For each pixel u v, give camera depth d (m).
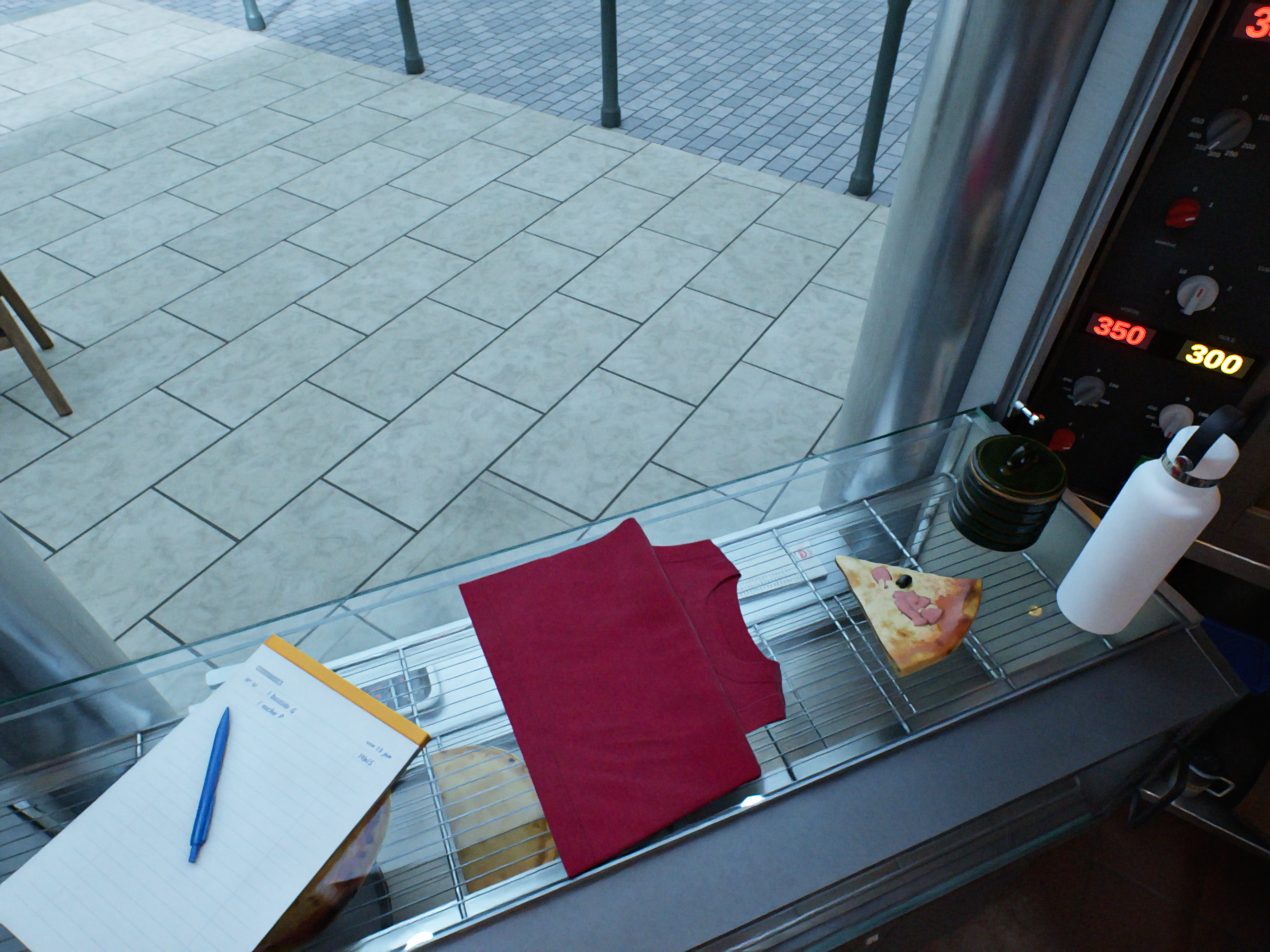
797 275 3.297
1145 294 1.004
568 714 0.780
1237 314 0.963
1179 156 0.895
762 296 3.191
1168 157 0.901
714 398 2.764
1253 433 0.997
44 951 0.636
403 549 2.309
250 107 4.447
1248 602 1.890
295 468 2.531
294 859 0.684
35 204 3.686
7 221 3.579
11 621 0.880
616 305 3.144
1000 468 0.881
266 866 0.680
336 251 3.414
